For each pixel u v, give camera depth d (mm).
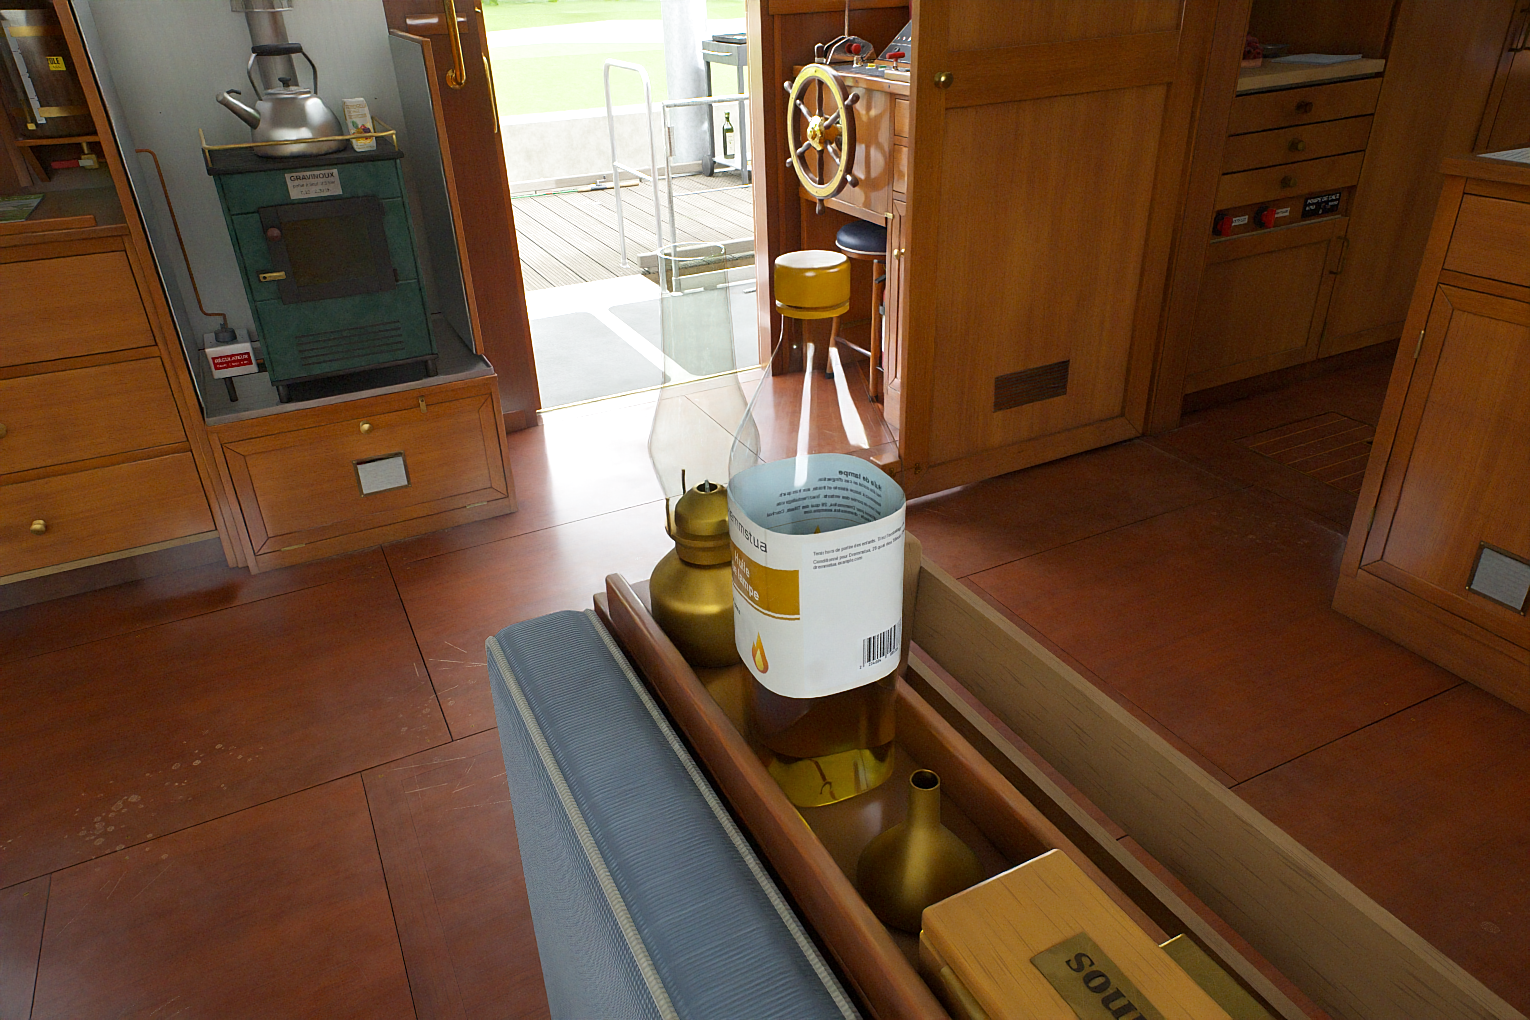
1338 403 3151
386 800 1785
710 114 6523
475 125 2777
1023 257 2531
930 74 2201
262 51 2161
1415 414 1941
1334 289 3176
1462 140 3169
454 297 2660
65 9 1950
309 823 1745
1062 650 2099
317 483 2448
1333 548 2417
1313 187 2955
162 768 1879
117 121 2179
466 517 2647
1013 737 1874
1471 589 1931
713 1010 430
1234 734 1867
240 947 1534
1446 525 1944
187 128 2490
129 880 1654
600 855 511
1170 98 2519
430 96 2332
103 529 2337
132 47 2387
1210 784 491
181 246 2559
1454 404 1879
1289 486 2692
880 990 426
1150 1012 378
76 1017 1447
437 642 2192
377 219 2280
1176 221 2721
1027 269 2551
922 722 551
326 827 1736
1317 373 3338
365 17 2561
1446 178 1800
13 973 1515
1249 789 1747
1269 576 2320
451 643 2188
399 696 2036
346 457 2454
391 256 2336
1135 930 410
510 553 2512
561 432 3146
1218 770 1788
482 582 2398
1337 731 1868
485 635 2209
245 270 2220
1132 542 2467
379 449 2481
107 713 2024
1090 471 2803
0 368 2134
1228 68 2576
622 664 647
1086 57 2363
